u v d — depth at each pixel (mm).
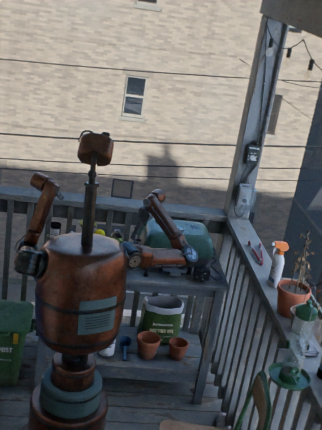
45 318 2844
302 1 3117
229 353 3885
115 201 4064
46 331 2864
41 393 3090
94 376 3169
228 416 3754
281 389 2939
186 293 3728
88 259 2759
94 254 2790
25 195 3930
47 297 2808
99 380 3145
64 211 4059
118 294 2875
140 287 3684
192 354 4101
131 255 3016
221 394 3995
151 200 3340
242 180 4026
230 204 4080
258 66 3765
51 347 2889
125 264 2908
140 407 3924
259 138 3932
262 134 3900
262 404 2906
